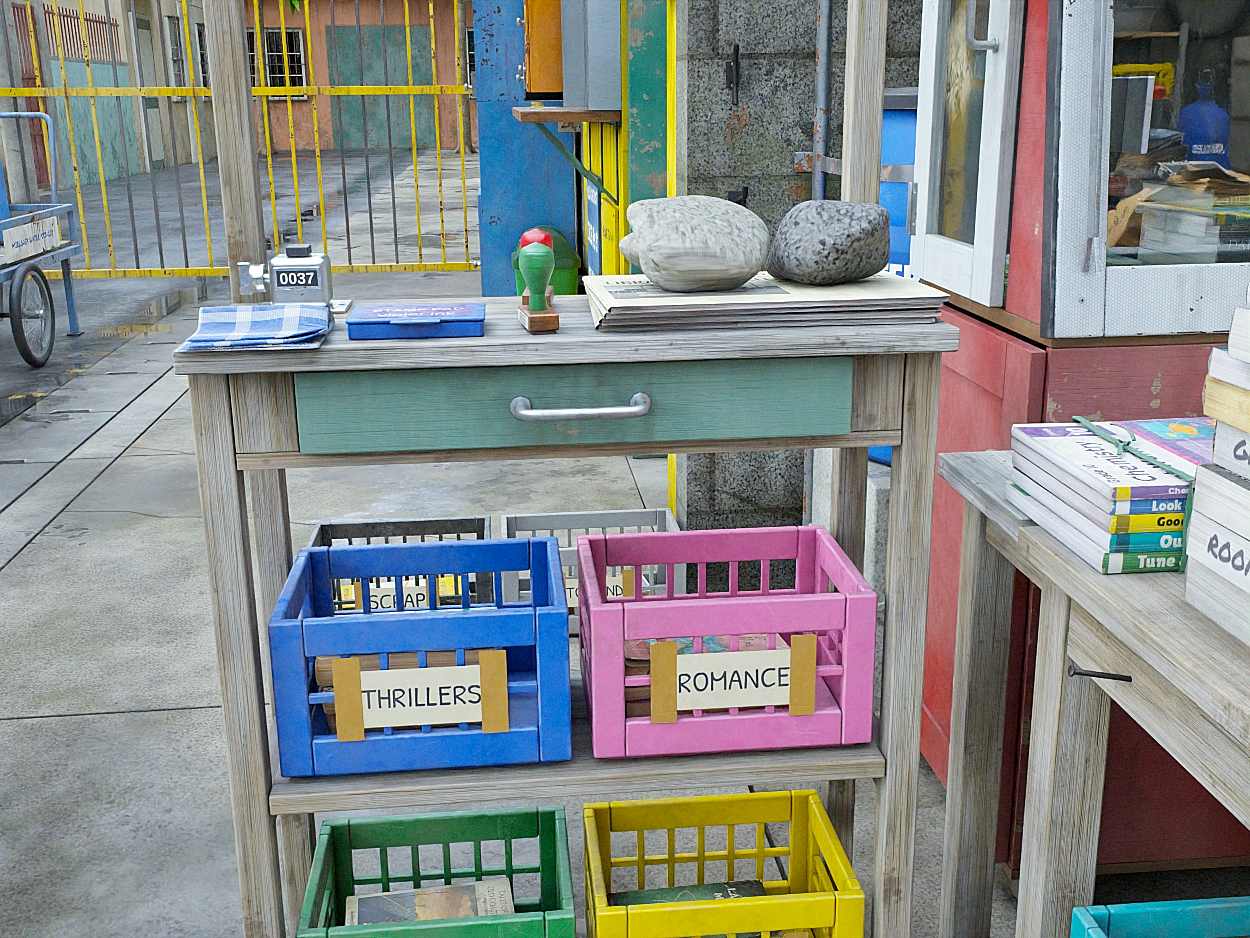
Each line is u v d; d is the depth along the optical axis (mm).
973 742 1414
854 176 1278
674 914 1262
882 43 1247
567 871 1322
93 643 2465
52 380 4778
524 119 3444
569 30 4617
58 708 2204
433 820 1424
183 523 3153
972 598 1370
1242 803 850
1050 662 1129
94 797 1922
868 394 1124
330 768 1184
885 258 1160
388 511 3226
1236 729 813
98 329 5828
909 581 1176
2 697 2248
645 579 2581
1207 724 888
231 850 1782
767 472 2497
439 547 1340
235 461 1087
